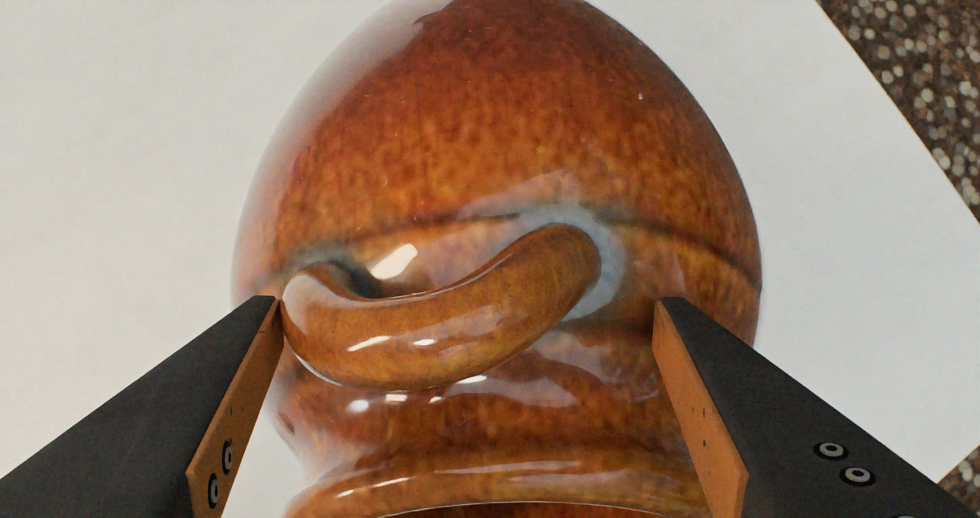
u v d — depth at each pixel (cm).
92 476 11.4
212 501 12.4
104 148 56.0
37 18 56.8
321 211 18.5
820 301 54.7
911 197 55.1
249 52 56.3
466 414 17.4
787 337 54.5
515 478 16.3
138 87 56.3
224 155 55.9
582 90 18.9
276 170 20.1
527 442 16.7
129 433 12.4
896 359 54.3
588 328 17.5
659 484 16.9
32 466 11.5
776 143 55.5
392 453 17.3
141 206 55.7
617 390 17.8
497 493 16.4
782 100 55.7
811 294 54.7
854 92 55.7
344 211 18.2
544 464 16.3
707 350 15.2
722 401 13.5
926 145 126.5
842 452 11.9
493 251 17.3
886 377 54.3
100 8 56.7
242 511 54.2
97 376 54.9
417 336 14.6
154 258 55.4
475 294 14.8
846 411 54.1
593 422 17.4
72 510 10.6
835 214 55.1
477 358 14.7
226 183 55.7
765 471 11.6
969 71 127.3
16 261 55.5
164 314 55.2
